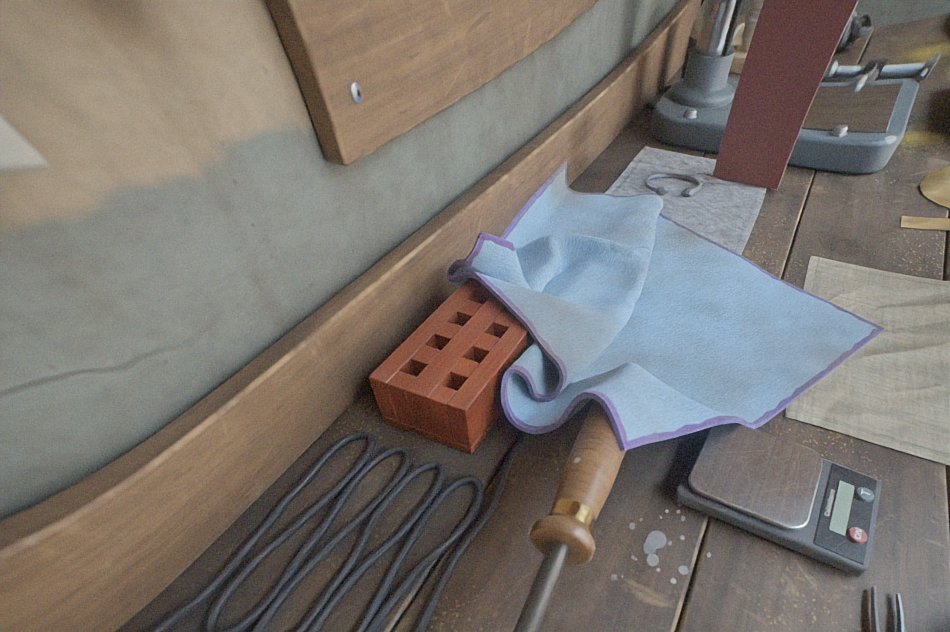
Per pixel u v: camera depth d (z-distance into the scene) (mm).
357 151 323
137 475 258
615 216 563
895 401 410
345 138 312
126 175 244
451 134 430
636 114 788
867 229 588
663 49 808
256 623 284
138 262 253
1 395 234
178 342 278
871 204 625
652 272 506
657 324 460
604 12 633
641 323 461
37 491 252
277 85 289
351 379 379
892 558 322
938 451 378
